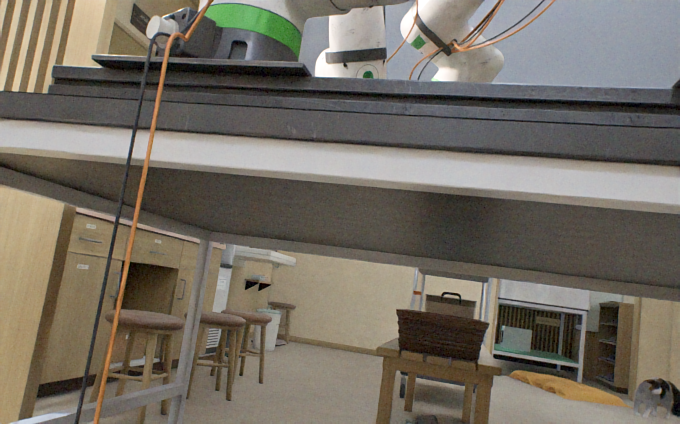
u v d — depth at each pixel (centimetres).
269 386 322.4
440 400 361.3
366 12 97.5
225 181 87.7
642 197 47.9
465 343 180.3
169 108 59.7
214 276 364.0
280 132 56.0
